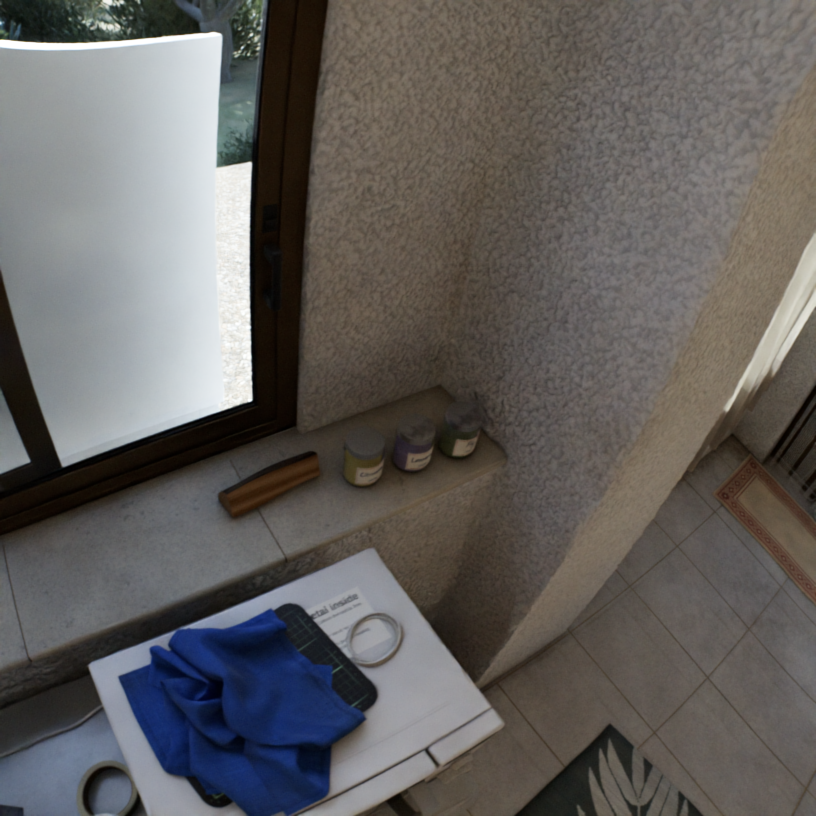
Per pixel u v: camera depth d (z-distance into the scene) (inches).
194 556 35.58
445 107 31.36
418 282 40.55
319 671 27.27
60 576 32.34
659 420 34.47
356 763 24.20
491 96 32.39
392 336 42.83
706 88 21.87
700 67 21.69
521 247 37.33
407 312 42.01
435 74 29.23
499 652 56.28
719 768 60.01
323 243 33.76
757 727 64.23
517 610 51.08
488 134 34.55
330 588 30.93
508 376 42.75
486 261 40.67
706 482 97.51
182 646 26.17
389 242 36.59
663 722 64.77
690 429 41.69
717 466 100.89
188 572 34.70
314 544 37.77
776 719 65.20
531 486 44.22
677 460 45.99
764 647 73.70
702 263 26.31
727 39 20.21
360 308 39.13
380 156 31.57
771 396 97.65
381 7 24.35
